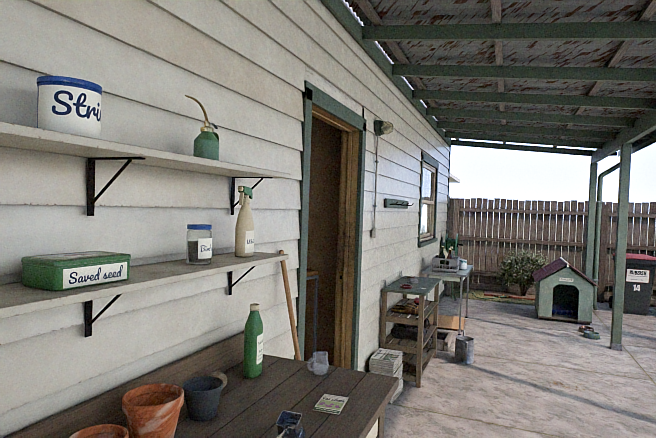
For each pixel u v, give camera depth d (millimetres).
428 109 5413
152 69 1353
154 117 1370
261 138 1939
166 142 1413
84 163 1151
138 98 1295
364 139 3266
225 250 1748
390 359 3512
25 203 1005
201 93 1568
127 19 1253
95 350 1201
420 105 5073
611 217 7877
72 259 937
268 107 2011
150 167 1363
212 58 1614
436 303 4510
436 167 6490
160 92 1380
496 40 2777
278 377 1658
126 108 1270
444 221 7717
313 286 3856
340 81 2801
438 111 5369
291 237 2250
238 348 1791
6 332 980
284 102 2129
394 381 1657
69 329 1134
